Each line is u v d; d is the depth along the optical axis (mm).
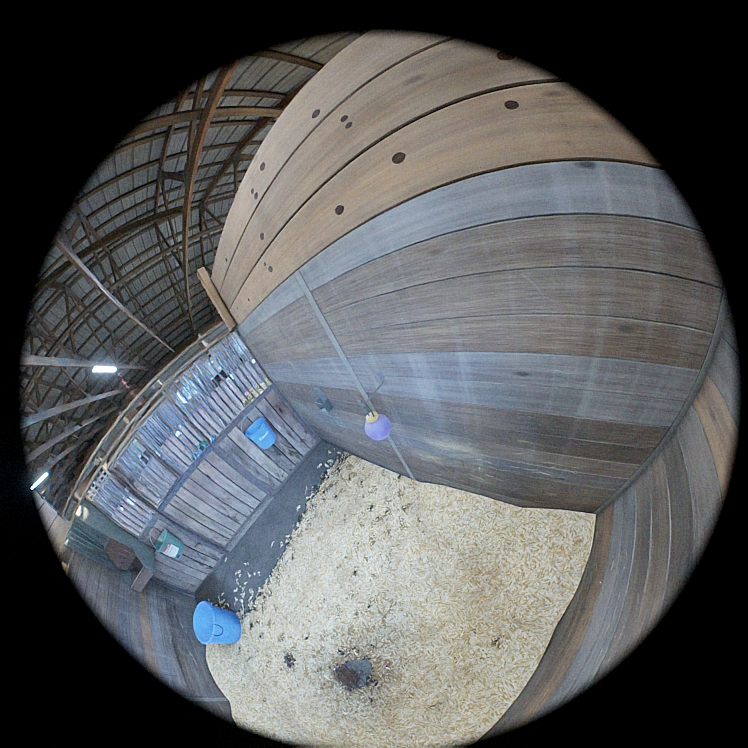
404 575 1282
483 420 897
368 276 714
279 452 2636
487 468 1143
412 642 781
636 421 371
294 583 1433
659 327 195
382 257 626
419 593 1114
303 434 2934
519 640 490
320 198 536
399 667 613
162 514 1302
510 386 691
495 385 732
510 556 1009
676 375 188
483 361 696
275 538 1962
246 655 671
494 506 1339
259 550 1858
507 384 694
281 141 358
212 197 2379
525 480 997
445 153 278
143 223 666
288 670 601
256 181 545
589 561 561
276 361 1922
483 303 553
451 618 861
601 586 322
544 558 805
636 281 198
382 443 1780
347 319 950
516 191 272
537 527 1003
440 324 699
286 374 1999
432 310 678
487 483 1268
